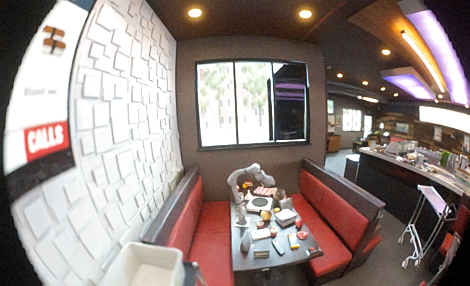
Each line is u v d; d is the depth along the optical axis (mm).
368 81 3085
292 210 1460
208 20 1282
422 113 2606
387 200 1837
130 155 877
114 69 625
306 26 1348
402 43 713
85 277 208
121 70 689
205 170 2160
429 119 2235
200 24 1345
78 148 414
